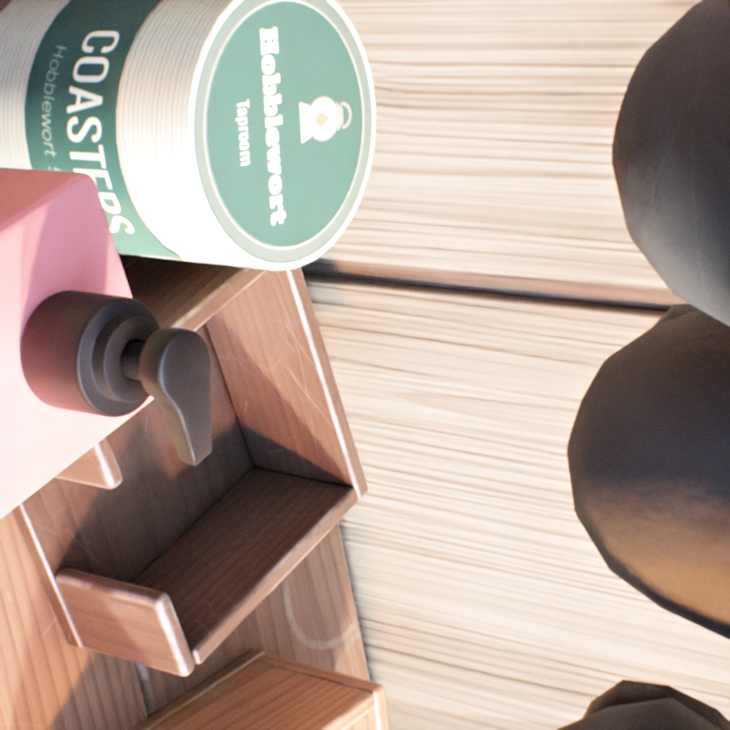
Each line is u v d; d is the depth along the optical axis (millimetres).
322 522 749
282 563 731
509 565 868
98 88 619
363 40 789
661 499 77
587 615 851
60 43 637
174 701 784
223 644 808
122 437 733
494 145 770
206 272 699
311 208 649
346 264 850
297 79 635
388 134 802
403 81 785
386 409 874
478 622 897
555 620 865
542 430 820
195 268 705
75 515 717
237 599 716
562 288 780
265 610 829
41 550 705
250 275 696
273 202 632
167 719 770
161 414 749
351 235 841
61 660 731
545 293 787
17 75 645
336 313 858
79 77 626
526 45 739
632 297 760
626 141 66
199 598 723
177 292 690
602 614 845
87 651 742
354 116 662
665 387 77
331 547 862
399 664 945
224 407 779
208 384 508
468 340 816
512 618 881
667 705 86
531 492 840
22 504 695
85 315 506
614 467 78
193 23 605
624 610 835
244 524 760
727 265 64
